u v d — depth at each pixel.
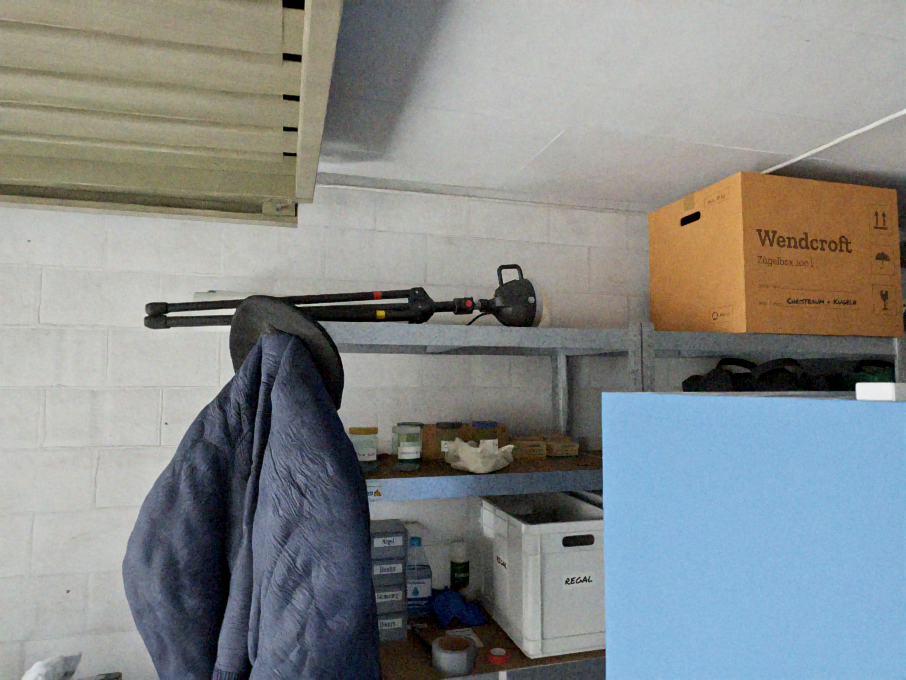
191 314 1.664
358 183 1.818
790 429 0.618
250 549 1.171
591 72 1.212
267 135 1.205
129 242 1.632
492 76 1.228
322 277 1.770
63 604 1.532
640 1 0.986
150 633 1.125
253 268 1.717
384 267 1.823
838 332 1.659
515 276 1.941
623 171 1.780
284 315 1.225
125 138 1.252
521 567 1.475
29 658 1.505
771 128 1.478
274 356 1.235
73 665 1.294
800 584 0.603
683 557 0.776
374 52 1.140
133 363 1.615
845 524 0.556
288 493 1.099
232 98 1.053
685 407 0.778
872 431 0.533
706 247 1.727
